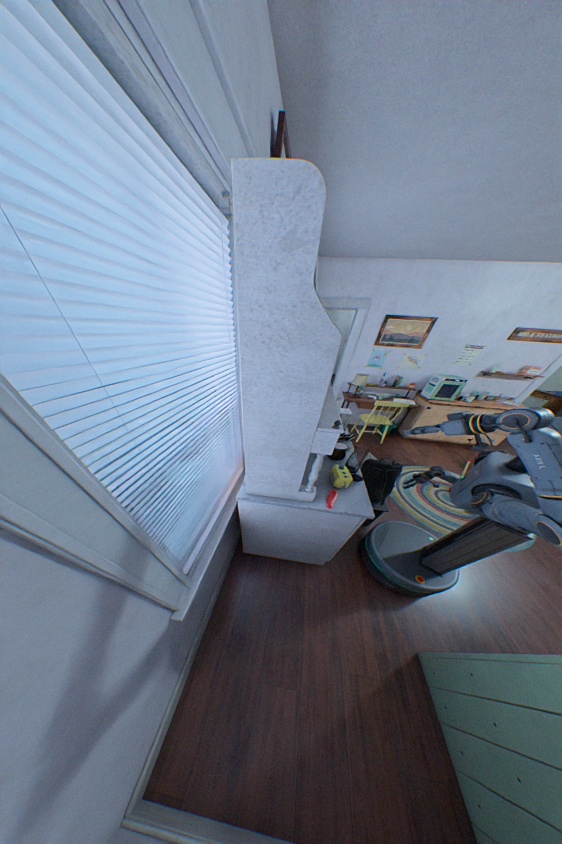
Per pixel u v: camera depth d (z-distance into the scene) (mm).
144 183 312
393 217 1412
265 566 1396
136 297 331
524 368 2651
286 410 589
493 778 654
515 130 786
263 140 649
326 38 571
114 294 296
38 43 183
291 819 679
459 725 785
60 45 198
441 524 1790
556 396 3647
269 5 519
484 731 702
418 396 3041
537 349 2520
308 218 327
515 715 631
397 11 516
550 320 2315
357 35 561
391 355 2804
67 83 209
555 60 587
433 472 1139
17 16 174
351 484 1036
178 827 620
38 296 216
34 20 181
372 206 1305
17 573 237
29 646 265
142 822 613
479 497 686
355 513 871
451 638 1112
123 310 315
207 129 365
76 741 376
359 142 875
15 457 201
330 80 665
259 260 370
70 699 345
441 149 884
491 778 658
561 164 921
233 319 730
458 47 573
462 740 764
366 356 2859
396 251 1974
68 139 220
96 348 285
